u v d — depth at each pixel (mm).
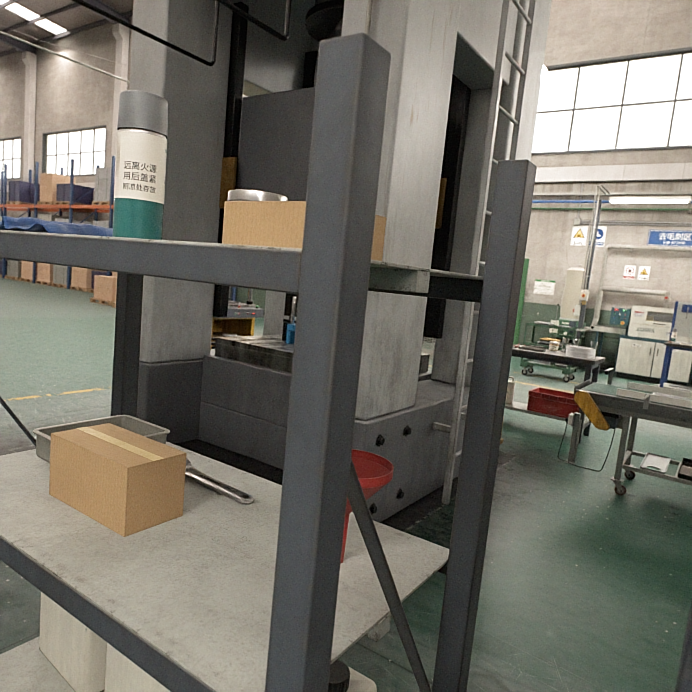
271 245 636
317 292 413
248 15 2716
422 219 3004
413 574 737
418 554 793
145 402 3831
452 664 785
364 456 790
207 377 4164
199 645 560
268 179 3936
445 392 3819
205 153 3947
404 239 2877
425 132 2890
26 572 698
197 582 671
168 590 649
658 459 4101
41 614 1070
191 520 831
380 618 635
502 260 716
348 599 666
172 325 3934
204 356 4172
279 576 449
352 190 396
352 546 798
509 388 5755
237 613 618
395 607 609
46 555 698
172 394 4000
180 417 4092
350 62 387
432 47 2820
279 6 4396
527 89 4013
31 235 651
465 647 779
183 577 679
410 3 2594
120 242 552
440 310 4118
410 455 3274
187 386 4103
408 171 2808
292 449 435
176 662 536
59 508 829
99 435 871
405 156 2762
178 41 3635
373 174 415
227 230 675
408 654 677
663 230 10483
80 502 821
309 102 3697
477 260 3255
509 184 706
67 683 1014
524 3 3748
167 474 807
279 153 3866
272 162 3907
